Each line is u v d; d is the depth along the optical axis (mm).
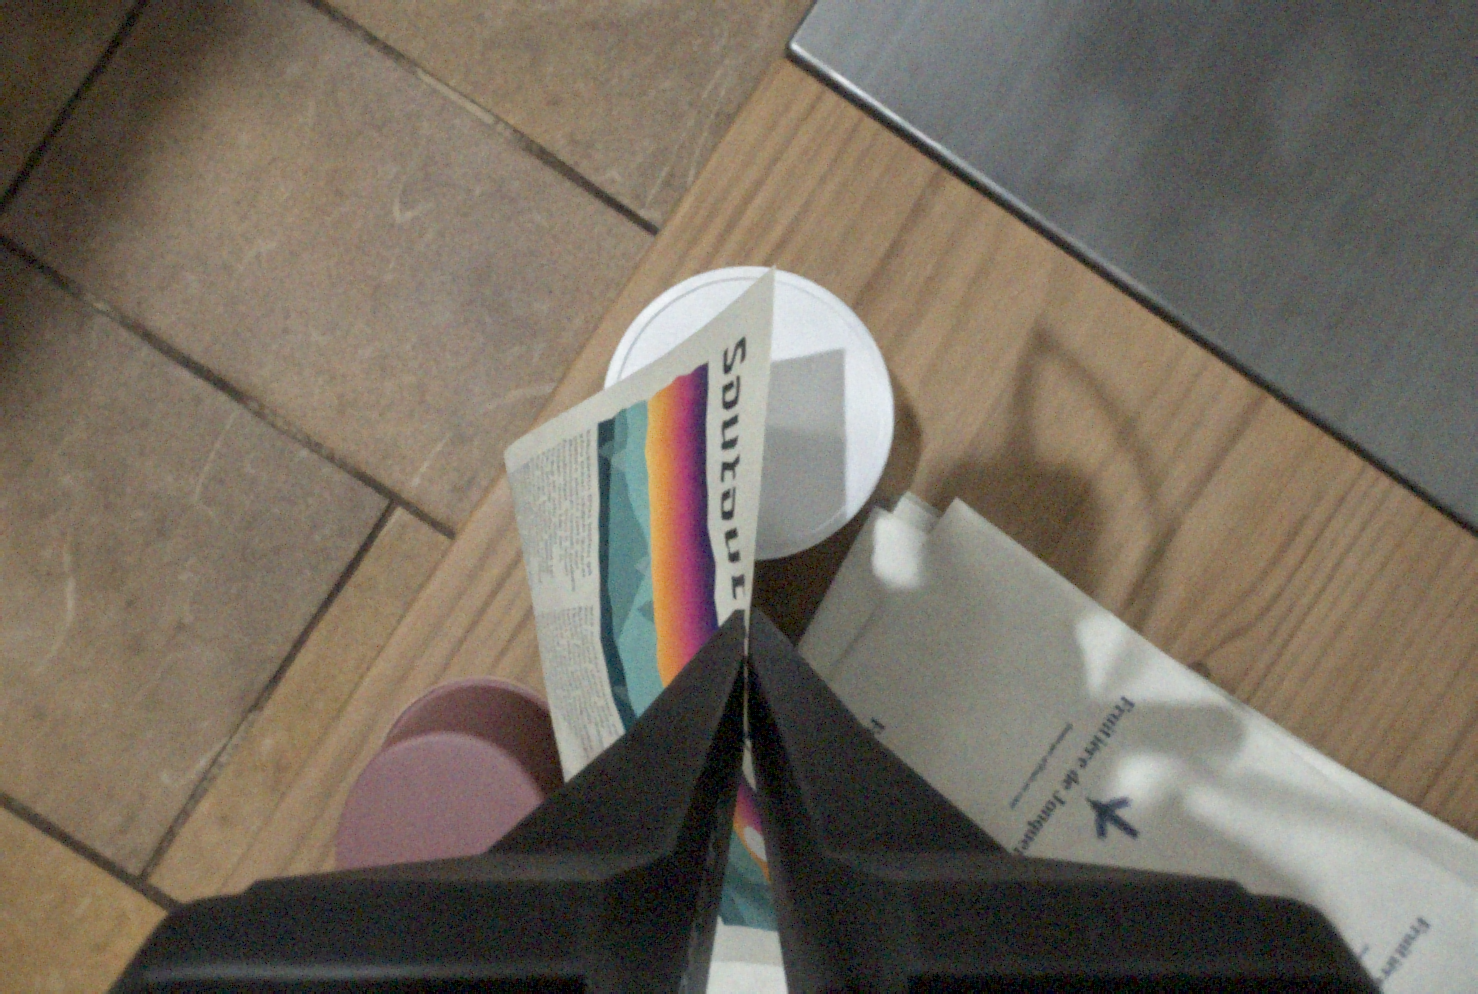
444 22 1161
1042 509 287
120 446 1137
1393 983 261
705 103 1181
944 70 285
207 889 1142
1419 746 294
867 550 253
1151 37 289
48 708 1132
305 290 1151
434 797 236
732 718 101
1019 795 255
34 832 1132
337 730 274
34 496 1131
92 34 1136
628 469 180
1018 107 287
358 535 1154
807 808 75
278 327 1149
